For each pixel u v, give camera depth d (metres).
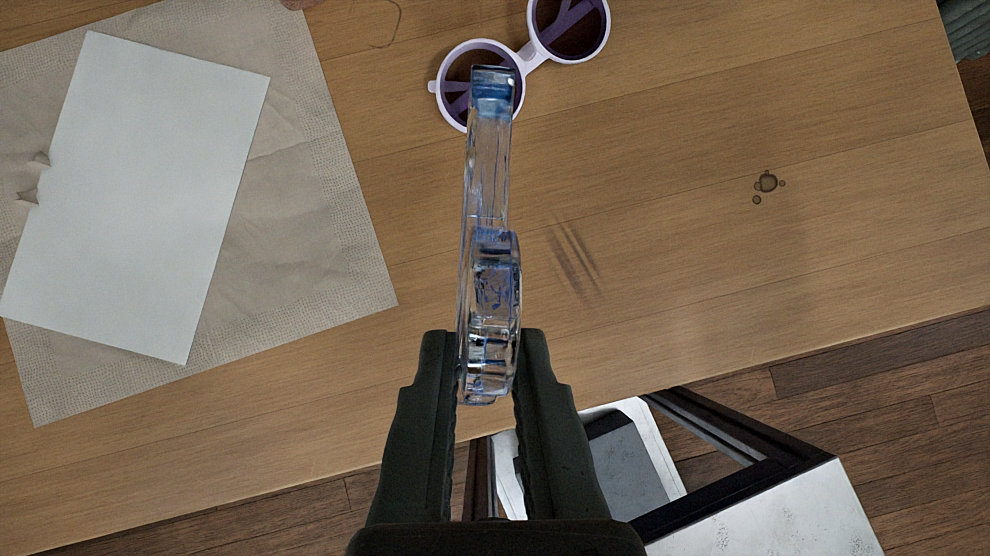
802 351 0.355
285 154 0.360
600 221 0.359
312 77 0.364
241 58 0.364
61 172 0.357
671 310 0.356
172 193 0.357
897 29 0.369
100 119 0.360
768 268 0.358
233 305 0.353
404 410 0.124
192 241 0.355
